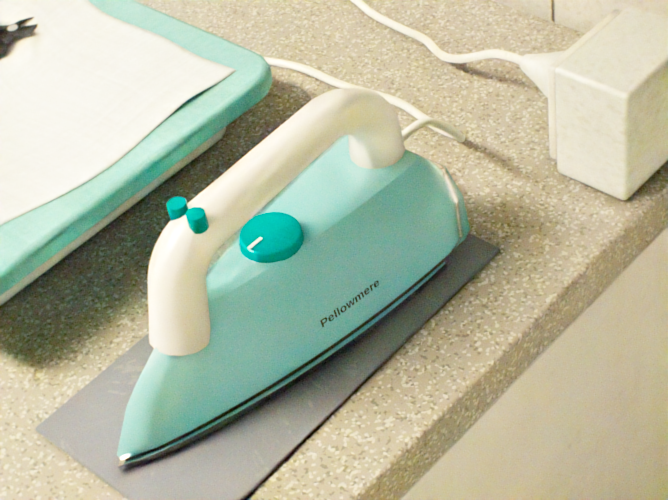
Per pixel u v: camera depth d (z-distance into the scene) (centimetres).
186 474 78.0
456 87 103.1
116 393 83.6
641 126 87.3
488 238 89.9
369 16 112.2
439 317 85.1
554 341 87.6
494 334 83.4
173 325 75.2
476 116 100.0
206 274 80.1
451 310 85.4
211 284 78.8
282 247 79.3
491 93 101.9
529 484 94.4
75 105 94.9
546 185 93.1
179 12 116.8
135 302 90.1
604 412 99.9
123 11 103.6
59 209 86.4
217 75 95.1
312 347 81.6
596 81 85.7
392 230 82.8
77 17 103.7
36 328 89.6
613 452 105.1
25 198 87.7
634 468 110.6
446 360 82.3
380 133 82.8
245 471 77.6
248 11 115.4
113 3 104.7
